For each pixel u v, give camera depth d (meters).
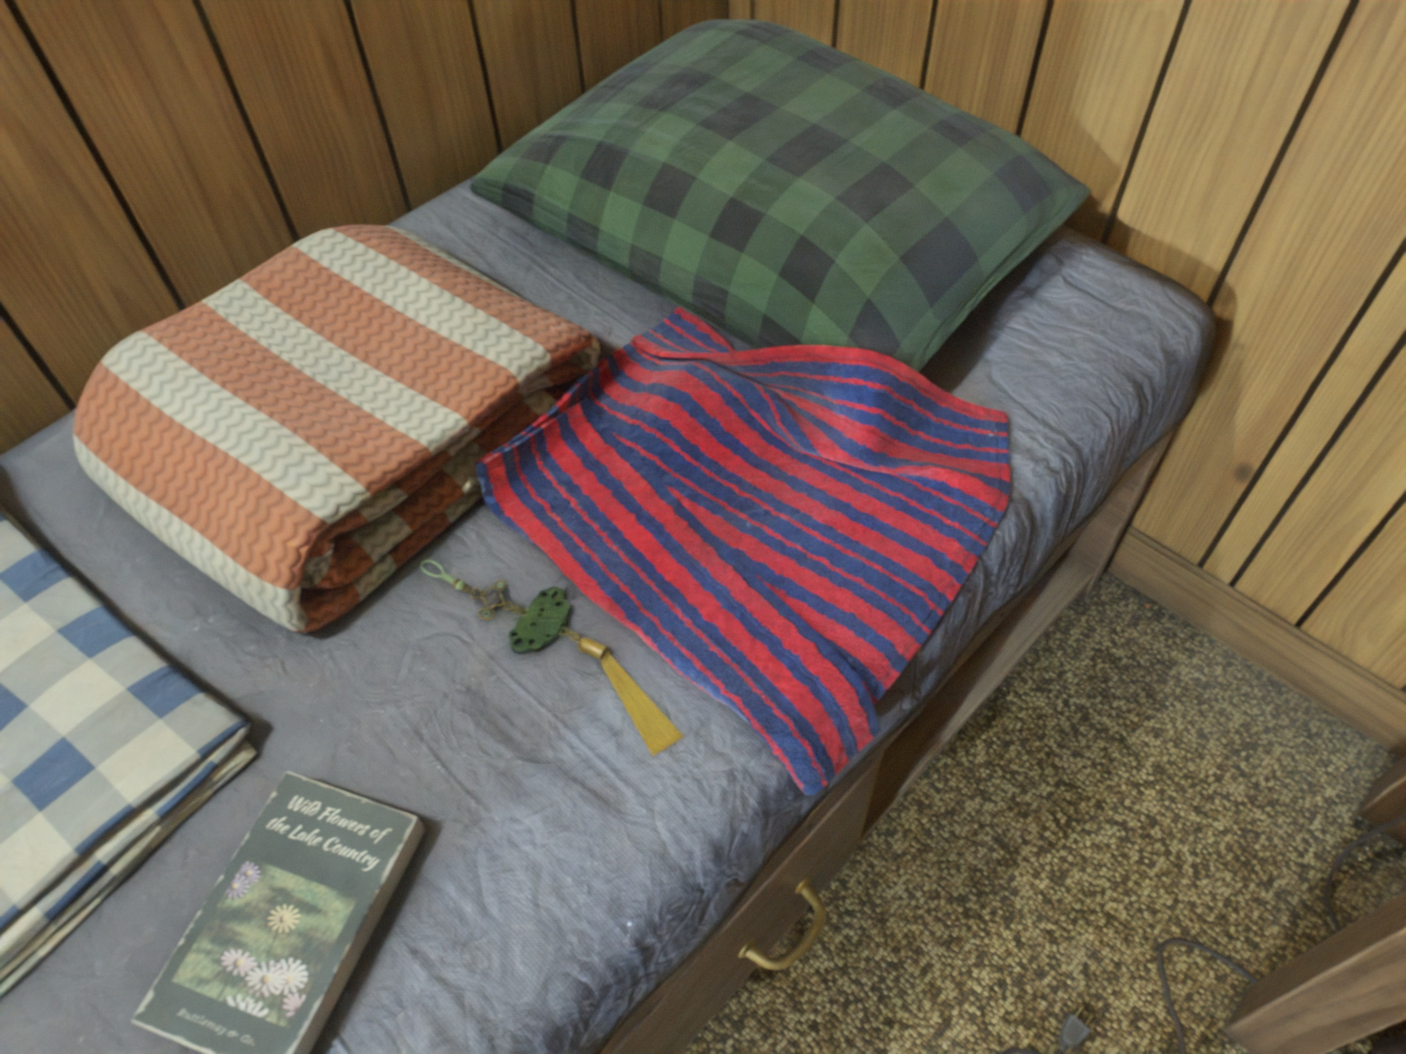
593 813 0.769
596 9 1.245
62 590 0.865
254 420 0.840
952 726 1.329
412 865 0.751
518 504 0.920
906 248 0.940
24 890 0.710
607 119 1.032
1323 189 1.013
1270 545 1.319
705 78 1.046
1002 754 1.385
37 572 0.875
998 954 1.240
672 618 0.849
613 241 1.021
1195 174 1.093
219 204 1.033
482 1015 0.696
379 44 1.063
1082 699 1.429
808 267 0.920
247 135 1.015
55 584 0.868
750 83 1.042
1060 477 0.963
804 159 0.967
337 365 0.911
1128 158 1.134
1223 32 0.990
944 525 0.911
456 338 0.924
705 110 1.008
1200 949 1.240
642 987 0.800
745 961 1.090
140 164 0.956
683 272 0.983
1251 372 1.188
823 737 0.814
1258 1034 1.138
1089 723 1.408
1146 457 1.203
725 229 0.951
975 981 1.223
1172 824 1.327
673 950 0.805
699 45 1.092
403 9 1.062
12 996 0.703
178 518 0.847
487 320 0.935
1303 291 1.088
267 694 0.831
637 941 0.747
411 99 1.126
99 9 0.864
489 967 0.710
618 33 1.291
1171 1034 1.188
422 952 0.716
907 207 0.960
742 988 1.223
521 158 1.061
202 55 0.944
